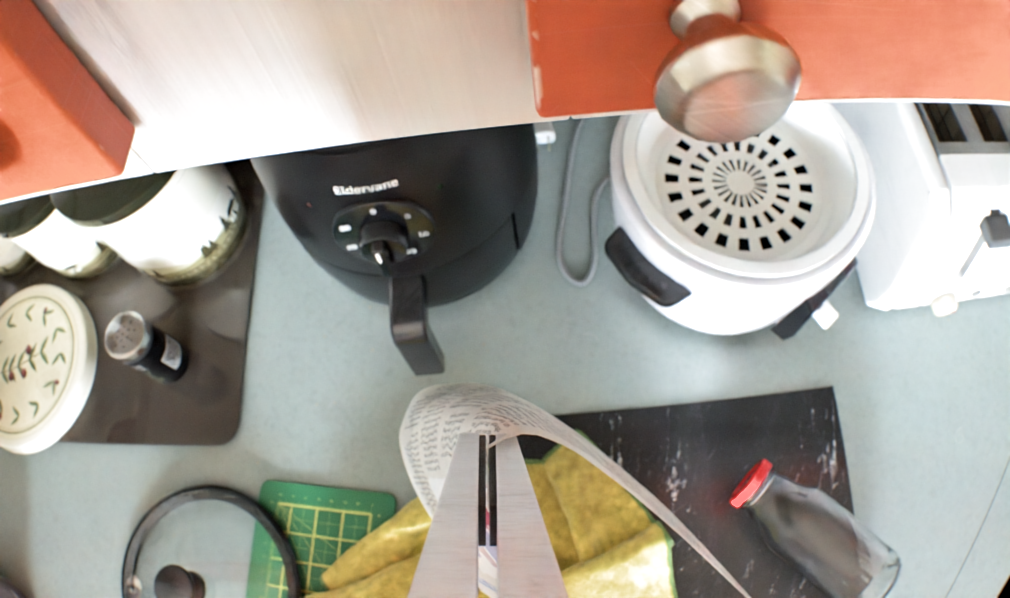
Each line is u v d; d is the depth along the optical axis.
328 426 0.597
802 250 0.480
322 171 0.416
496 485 0.170
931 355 0.543
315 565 0.539
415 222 0.455
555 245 0.645
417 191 0.438
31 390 0.622
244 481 0.583
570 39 0.130
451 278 0.548
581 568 0.479
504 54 0.159
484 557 0.289
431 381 0.603
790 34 0.127
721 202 0.510
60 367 0.629
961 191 0.415
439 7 0.144
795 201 0.501
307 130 0.183
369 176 0.418
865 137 0.522
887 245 0.504
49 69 0.133
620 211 0.496
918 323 0.558
